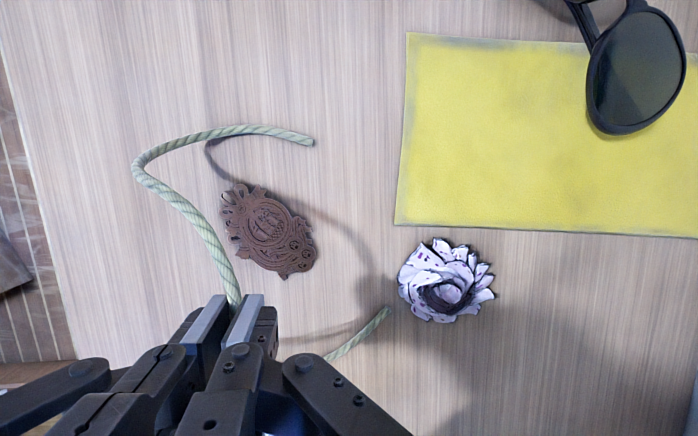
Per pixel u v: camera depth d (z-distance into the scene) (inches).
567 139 8.83
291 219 8.87
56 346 41.94
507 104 8.55
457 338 10.13
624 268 9.81
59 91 8.22
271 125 8.57
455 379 10.45
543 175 9.02
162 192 5.39
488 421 10.85
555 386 10.64
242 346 3.84
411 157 8.75
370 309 9.82
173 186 8.83
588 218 9.36
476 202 9.12
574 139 8.83
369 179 8.97
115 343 9.77
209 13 7.96
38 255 39.29
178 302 9.56
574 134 8.80
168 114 8.43
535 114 8.64
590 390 10.72
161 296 9.50
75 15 7.87
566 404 10.81
